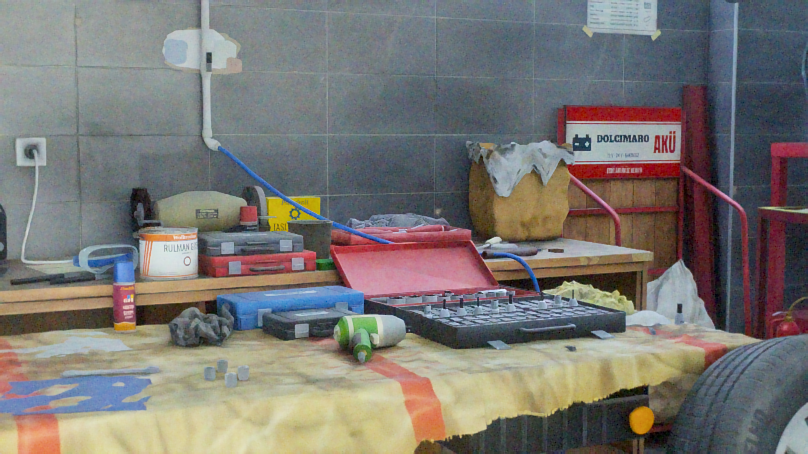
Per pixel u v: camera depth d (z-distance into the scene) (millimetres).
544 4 4030
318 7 3641
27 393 1941
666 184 4272
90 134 3351
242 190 3578
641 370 2274
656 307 3943
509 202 3687
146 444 1780
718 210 4374
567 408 2257
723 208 4347
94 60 3336
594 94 4162
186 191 3496
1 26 3211
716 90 4357
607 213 4142
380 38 3750
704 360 2349
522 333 2408
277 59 3593
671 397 3787
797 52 4400
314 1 3633
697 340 2447
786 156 4059
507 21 3969
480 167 3794
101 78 3349
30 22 3245
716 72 4353
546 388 2123
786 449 2177
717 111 4357
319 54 3657
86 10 3313
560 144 4023
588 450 3550
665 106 4220
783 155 4070
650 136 4199
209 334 2358
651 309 3929
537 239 3756
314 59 3650
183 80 3462
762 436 2095
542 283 3938
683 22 4321
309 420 1906
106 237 3396
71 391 1957
